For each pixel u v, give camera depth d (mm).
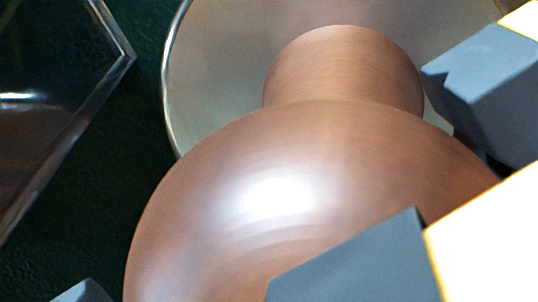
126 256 176
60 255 177
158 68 156
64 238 175
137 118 161
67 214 172
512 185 51
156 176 167
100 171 167
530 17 91
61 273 179
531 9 93
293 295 50
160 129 162
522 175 51
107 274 179
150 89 159
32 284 181
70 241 175
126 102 160
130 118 162
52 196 170
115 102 160
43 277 180
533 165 52
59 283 180
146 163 166
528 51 85
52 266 178
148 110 161
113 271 178
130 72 157
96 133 163
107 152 165
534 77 84
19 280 180
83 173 167
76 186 169
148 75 157
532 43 86
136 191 169
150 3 150
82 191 169
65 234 174
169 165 166
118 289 181
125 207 171
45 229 174
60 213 172
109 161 166
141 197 170
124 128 163
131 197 170
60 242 175
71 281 180
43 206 171
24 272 179
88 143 164
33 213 172
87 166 167
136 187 169
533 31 88
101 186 169
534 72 83
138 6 151
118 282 180
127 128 163
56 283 180
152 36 153
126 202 170
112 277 179
